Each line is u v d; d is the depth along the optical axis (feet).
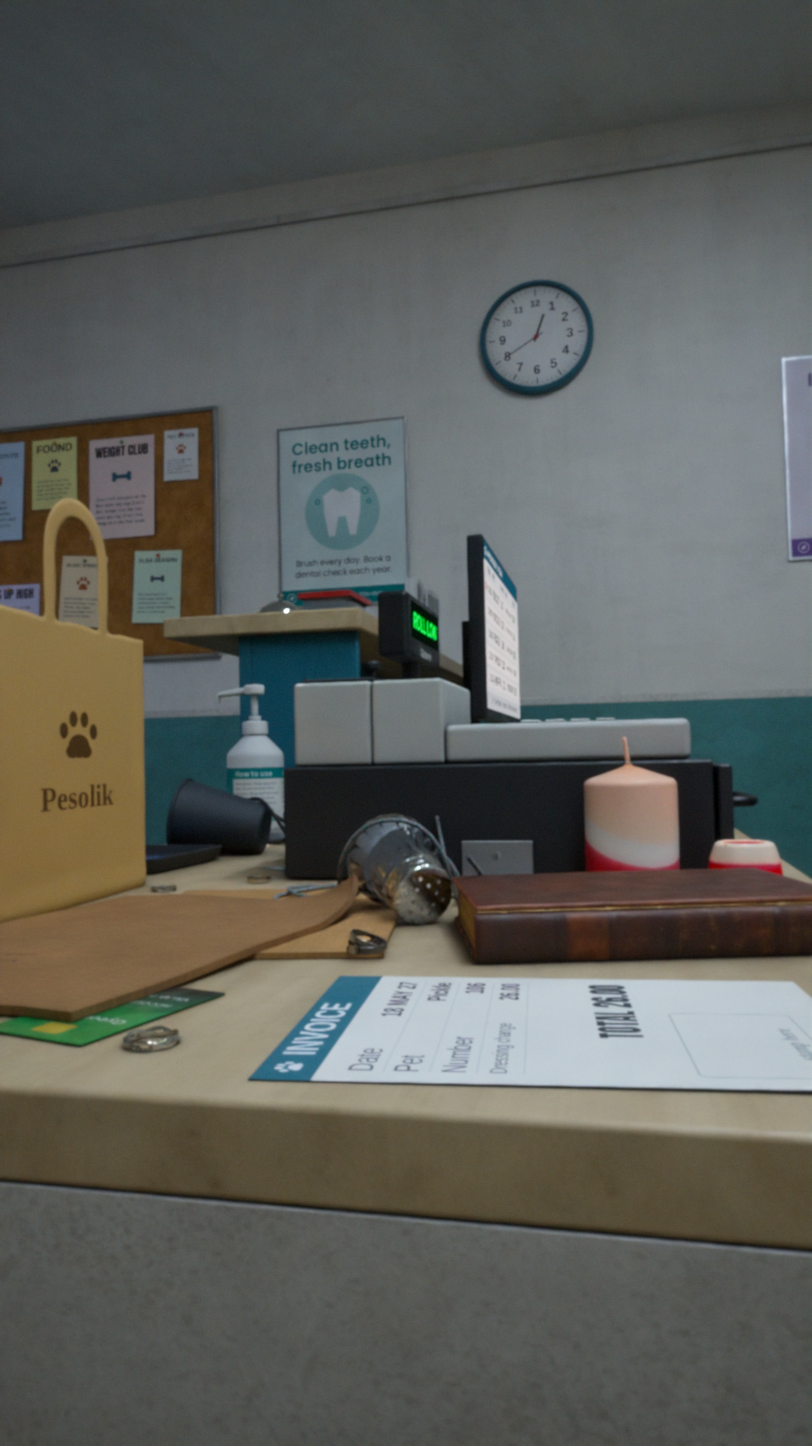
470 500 8.474
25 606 9.377
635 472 8.164
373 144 8.416
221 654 8.942
